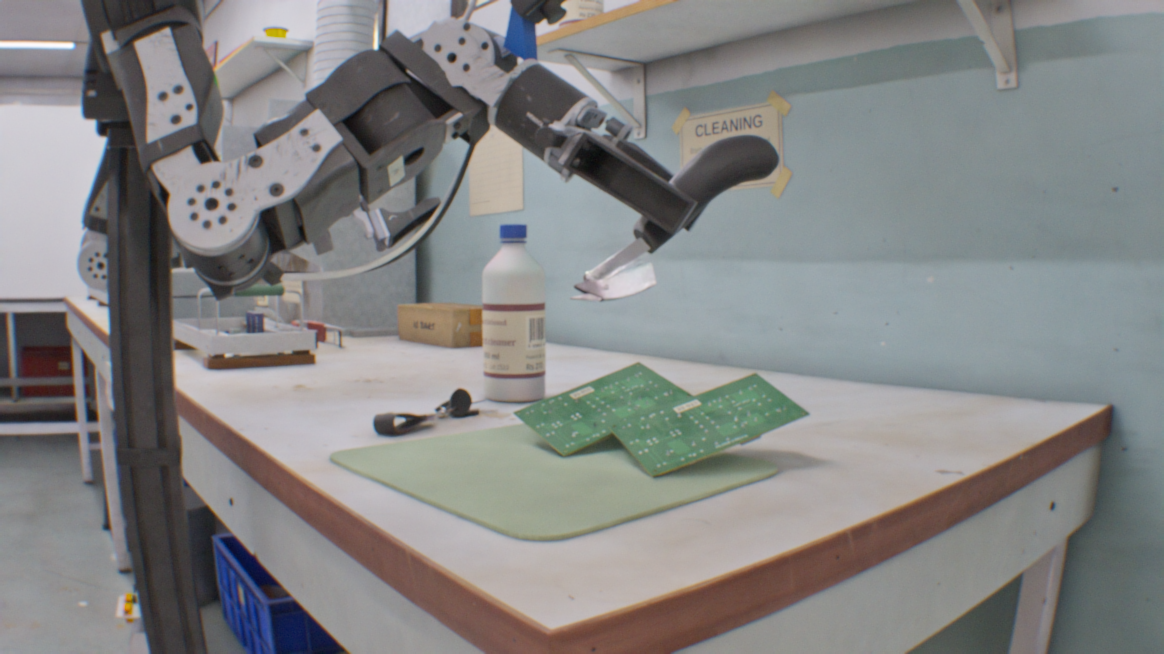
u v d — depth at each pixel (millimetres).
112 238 701
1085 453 796
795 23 1167
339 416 887
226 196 516
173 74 544
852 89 1114
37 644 1638
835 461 680
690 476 637
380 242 1000
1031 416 806
